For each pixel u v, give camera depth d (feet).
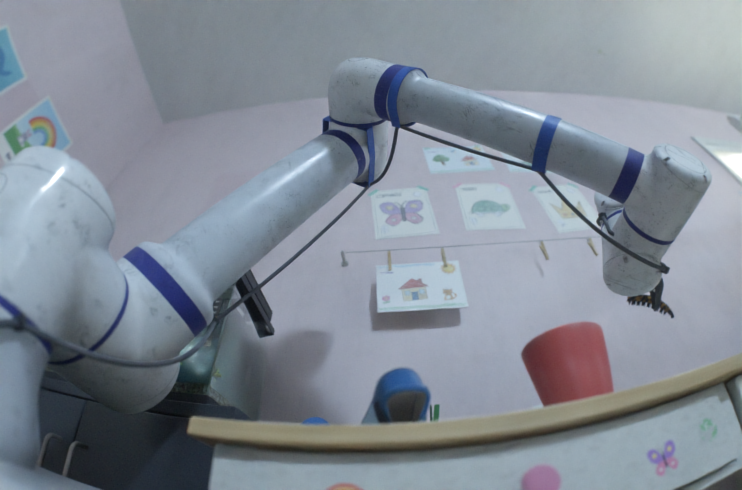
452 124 1.803
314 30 6.166
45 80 3.826
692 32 5.285
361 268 3.729
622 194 1.413
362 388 2.778
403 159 5.186
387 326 3.197
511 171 4.778
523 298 3.265
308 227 4.262
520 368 2.751
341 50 6.491
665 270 1.404
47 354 0.752
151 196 5.158
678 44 5.603
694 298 2.926
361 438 0.868
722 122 6.171
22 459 0.489
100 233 1.013
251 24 5.993
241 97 7.161
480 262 3.647
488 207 4.260
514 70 6.688
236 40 6.213
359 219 4.290
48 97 3.947
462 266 3.631
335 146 2.123
